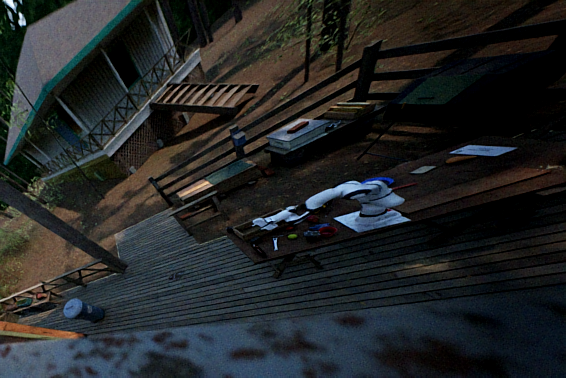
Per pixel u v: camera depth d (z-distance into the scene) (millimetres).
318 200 1448
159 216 4606
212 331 433
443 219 1812
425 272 1690
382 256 1912
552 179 1189
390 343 313
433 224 1689
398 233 1940
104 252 3721
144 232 4588
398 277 1769
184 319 2744
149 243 4235
